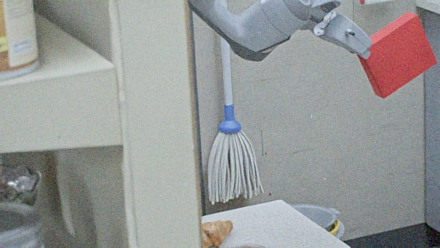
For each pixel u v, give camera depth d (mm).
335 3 2556
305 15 2481
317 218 4088
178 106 1231
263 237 2719
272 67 4022
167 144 1237
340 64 4118
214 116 3985
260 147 4079
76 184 1522
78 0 1380
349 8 4078
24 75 1193
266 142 4083
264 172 4109
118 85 1217
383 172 4292
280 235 2725
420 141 4320
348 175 4240
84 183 1487
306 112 4113
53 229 1674
